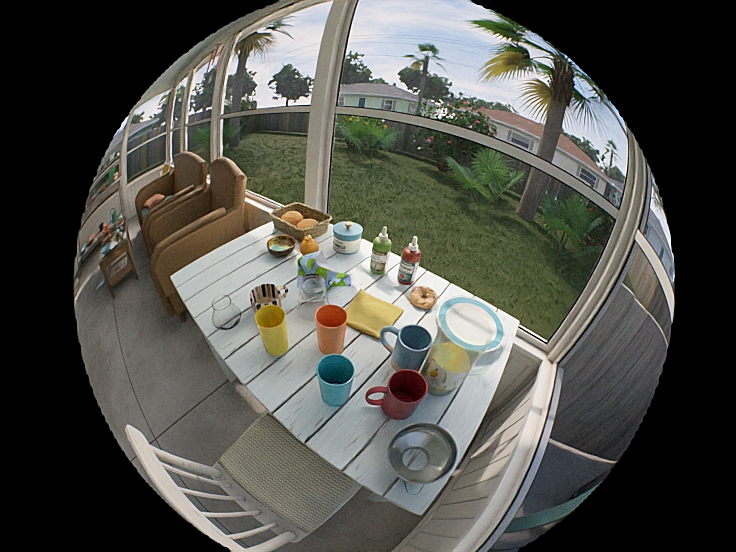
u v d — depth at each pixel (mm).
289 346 648
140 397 914
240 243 971
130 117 1241
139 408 851
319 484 536
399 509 835
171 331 1376
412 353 565
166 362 1188
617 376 665
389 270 954
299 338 673
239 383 1246
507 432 809
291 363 610
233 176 1311
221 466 519
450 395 592
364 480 411
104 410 563
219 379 1229
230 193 1410
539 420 633
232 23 579
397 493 391
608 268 551
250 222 1722
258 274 842
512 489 448
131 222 2484
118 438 497
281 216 1106
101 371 817
